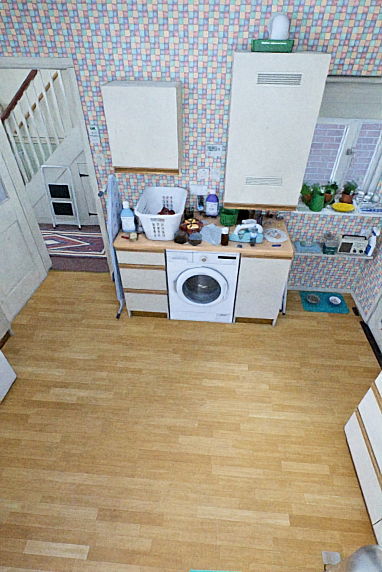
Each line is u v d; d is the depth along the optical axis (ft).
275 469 6.414
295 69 5.866
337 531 5.628
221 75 7.063
